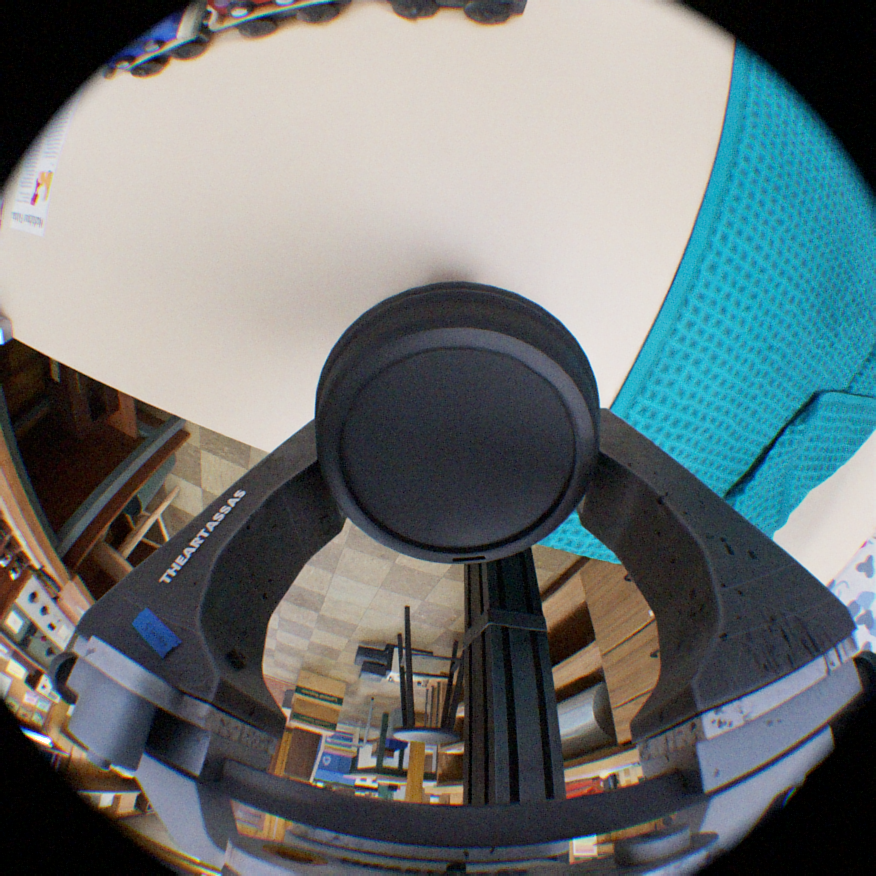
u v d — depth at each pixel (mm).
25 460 635
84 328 155
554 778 173
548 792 167
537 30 75
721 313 138
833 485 200
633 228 126
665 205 117
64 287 136
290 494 77
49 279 130
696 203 113
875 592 205
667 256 130
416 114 105
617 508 75
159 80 74
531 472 70
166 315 155
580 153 110
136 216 121
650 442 75
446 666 2100
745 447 181
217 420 191
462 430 67
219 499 71
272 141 109
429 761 4581
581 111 98
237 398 183
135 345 164
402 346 57
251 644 60
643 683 747
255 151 111
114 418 877
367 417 66
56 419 650
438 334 55
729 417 170
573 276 142
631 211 121
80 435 678
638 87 85
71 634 793
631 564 73
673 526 57
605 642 974
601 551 233
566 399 60
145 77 65
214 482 1285
